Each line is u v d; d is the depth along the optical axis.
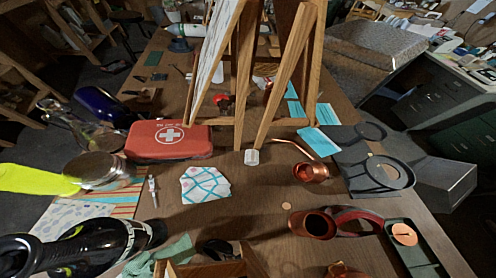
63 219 0.421
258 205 0.485
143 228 0.314
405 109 1.808
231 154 0.586
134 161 0.538
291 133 0.667
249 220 0.458
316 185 0.537
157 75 0.836
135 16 1.623
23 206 1.164
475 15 1.762
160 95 0.751
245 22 0.200
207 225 0.443
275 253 0.416
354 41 1.092
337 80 1.289
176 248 0.350
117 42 2.719
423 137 1.880
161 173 0.523
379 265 0.416
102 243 0.228
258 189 0.514
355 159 0.606
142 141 0.496
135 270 0.267
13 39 1.834
